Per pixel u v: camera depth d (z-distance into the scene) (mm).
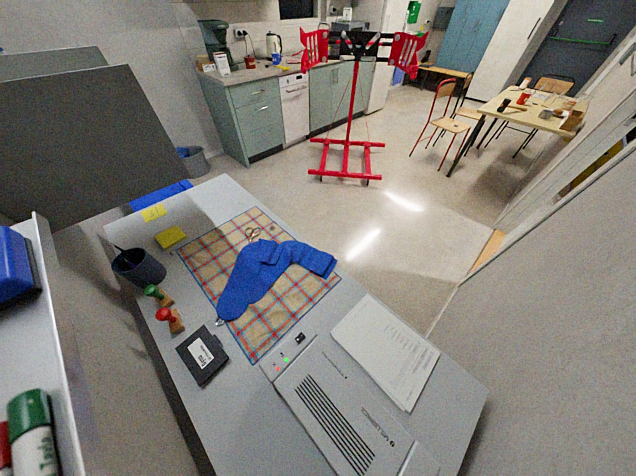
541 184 1545
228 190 853
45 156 372
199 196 826
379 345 483
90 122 387
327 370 396
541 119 1800
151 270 545
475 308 930
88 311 402
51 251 268
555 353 401
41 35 1424
